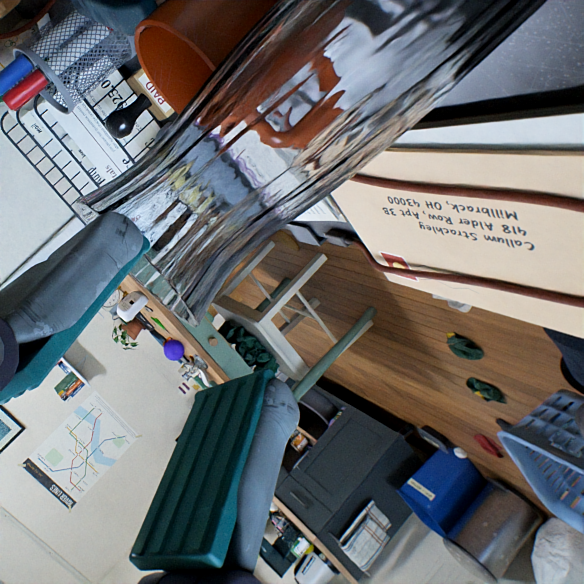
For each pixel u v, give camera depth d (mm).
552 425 1839
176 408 4649
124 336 4088
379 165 382
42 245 871
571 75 264
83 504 4458
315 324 3391
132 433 4533
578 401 1861
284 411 124
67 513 4420
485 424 2614
